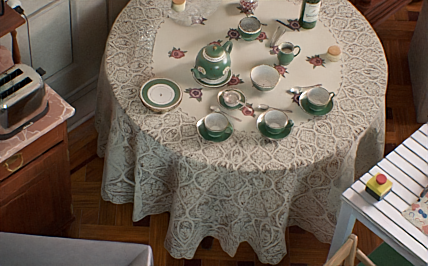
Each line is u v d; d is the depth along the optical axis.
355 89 4.194
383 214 3.713
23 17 4.211
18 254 3.664
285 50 4.239
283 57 4.204
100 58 4.802
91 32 4.623
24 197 4.057
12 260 3.662
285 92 4.159
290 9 4.457
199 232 4.245
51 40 4.444
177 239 4.194
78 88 4.810
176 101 4.054
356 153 4.316
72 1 4.370
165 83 4.113
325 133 4.041
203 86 4.152
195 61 4.132
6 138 3.818
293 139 4.010
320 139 4.016
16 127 3.823
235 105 4.093
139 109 4.057
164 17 4.379
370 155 4.327
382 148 4.425
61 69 4.623
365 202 3.729
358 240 4.644
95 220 4.623
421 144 3.916
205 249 4.565
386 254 4.324
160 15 4.385
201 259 4.532
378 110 4.131
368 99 4.161
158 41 4.290
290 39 4.345
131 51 4.245
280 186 3.968
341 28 4.405
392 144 5.002
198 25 4.362
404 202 3.741
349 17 4.444
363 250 4.612
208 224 4.265
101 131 4.547
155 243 4.568
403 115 5.122
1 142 3.826
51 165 4.074
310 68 4.249
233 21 4.390
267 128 3.987
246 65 4.237
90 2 4.482
